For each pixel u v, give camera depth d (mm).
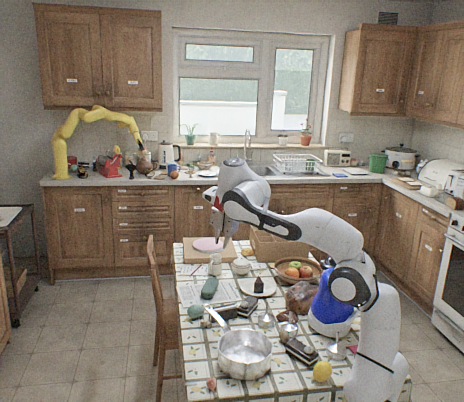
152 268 2078
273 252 2406
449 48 3364
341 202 3819
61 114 3733
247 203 1243
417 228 3344
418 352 2897
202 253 2424
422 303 3404
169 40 3718
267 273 2295
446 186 3353
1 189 3839
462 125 3261
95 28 3300
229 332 1649
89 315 3168
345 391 1222
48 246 3462
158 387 2276
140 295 3467
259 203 1305
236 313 1870
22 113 3682
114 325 3060
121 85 3458
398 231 3612
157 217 3557
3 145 3732
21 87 3620
